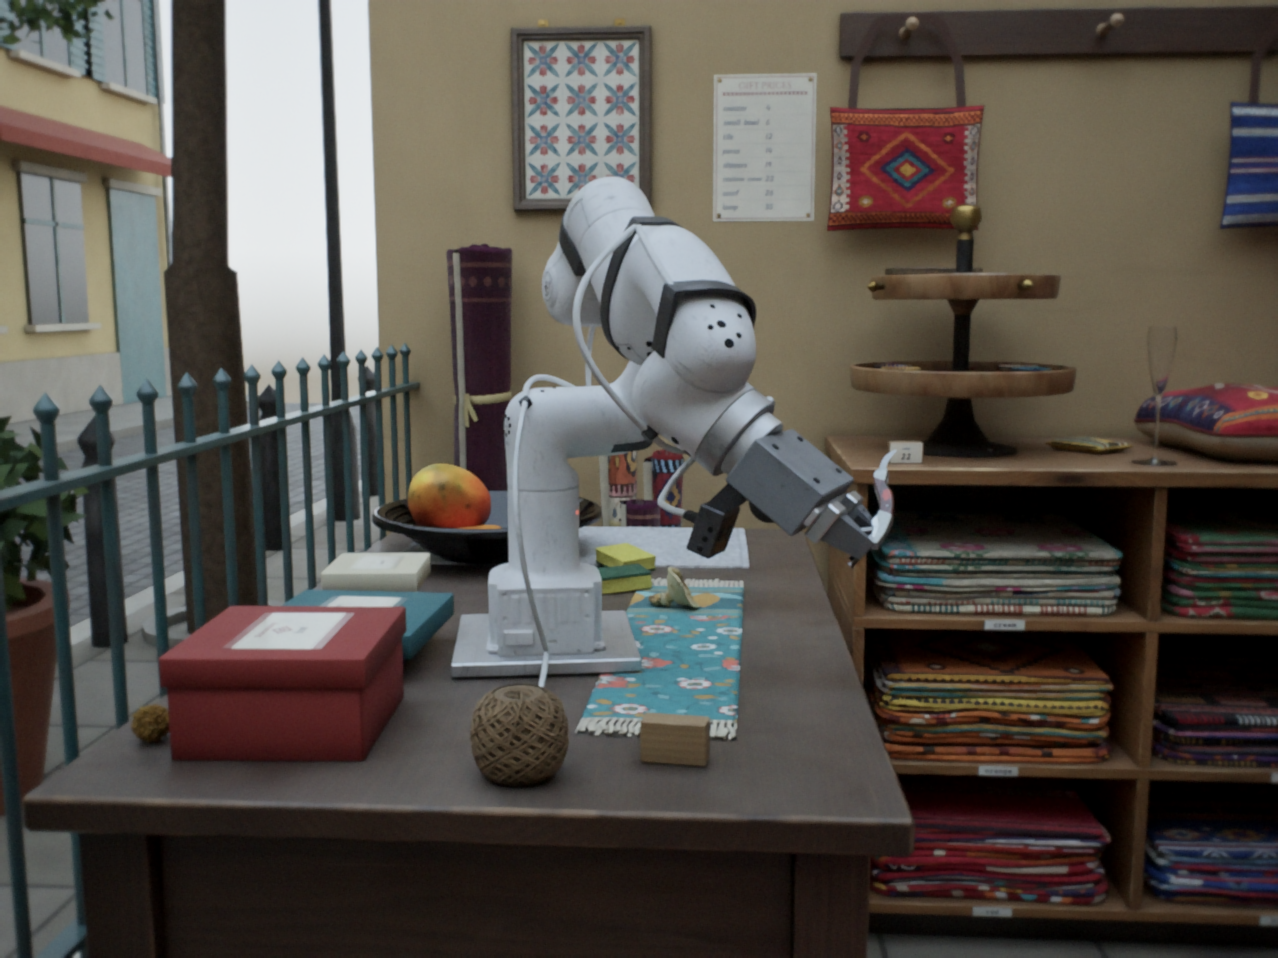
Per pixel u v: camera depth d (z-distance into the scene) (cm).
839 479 96.7
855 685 123.7
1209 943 220.2
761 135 246.2
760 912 98.7
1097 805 233.6
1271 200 233.6
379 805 94.7
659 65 245.6
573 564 132.7
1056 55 239.4
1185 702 220.4
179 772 101.2
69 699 120.7
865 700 119.2
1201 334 246.2
